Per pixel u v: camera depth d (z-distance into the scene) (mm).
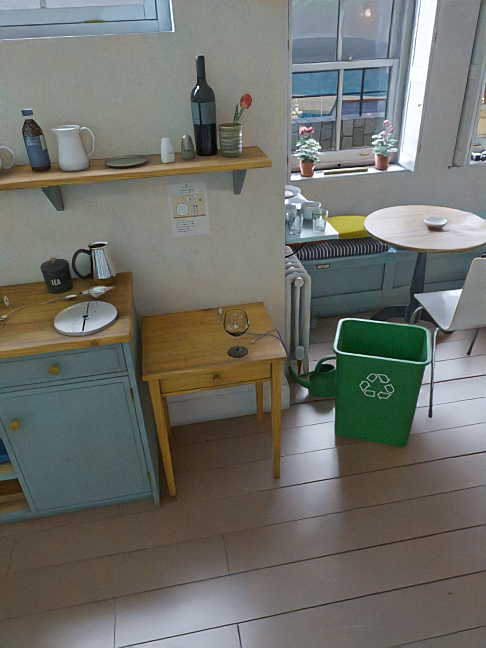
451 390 2572
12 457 1756
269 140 1831
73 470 1834
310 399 2556
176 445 2314
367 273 3152
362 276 3157
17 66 1572
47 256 1903
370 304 3267
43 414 1681
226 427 2404
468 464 2146
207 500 2042
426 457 2190
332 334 3073
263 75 1715
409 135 3198
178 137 1768
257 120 1787
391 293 3248
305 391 2613
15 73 1581
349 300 3217
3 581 1773
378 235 2523
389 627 1587
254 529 1914
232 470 2171
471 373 2686
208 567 1788
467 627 1578
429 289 3288
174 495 2058
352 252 3027
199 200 1896
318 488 2069
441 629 1576
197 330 1940
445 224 2548
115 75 1634
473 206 3552
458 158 3280
